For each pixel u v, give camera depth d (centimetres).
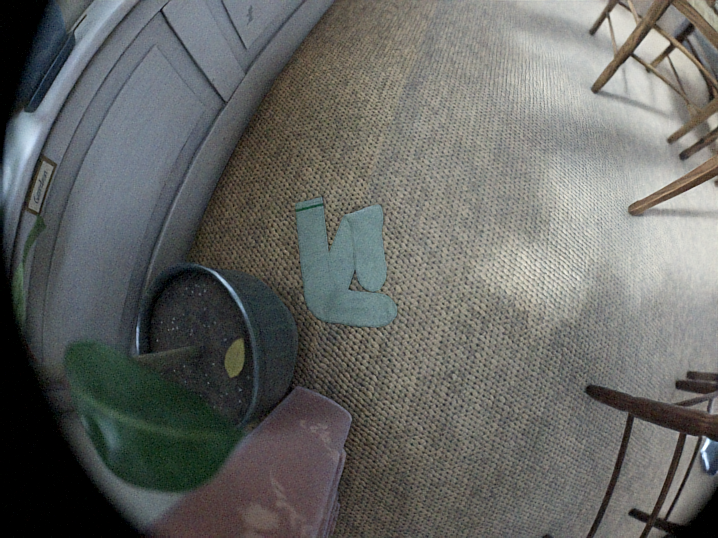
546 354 45.7
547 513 32.2
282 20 59.5
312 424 29.9
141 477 5.3
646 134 67.9
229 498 11.3
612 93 72.4
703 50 80.3
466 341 46.4
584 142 63.7
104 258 25.7
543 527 30.6
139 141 30.4
